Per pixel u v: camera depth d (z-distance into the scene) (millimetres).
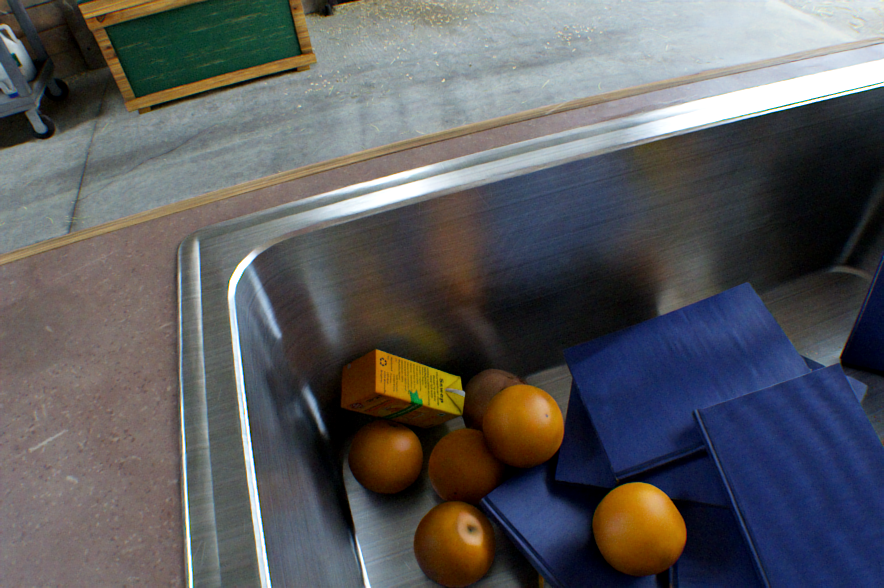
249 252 415
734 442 438
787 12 2744
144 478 299
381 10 3113
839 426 424
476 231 479
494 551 470
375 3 3192
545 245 514
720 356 491
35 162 2360
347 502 550
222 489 289
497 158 466
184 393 332
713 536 431
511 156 467
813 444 423
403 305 509
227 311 377
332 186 465
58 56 2903
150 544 273
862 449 412
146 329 375
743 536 410
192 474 295
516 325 574
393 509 542
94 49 2927
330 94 2470
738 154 513
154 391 339
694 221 555
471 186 448
